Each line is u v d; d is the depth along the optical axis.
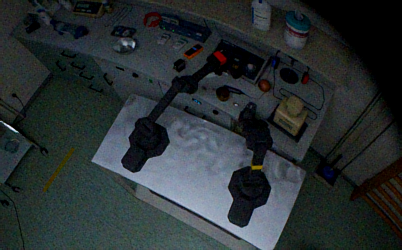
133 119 1.484
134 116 1.483
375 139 1.014
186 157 1.370
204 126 1.339
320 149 1.726
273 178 1.201
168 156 1.405
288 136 1.187
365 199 1.541
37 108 2.883
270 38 0.871
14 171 2.924
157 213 2.351
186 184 1.365
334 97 1.121
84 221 2.588
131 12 1.565
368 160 1.285
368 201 1.525
